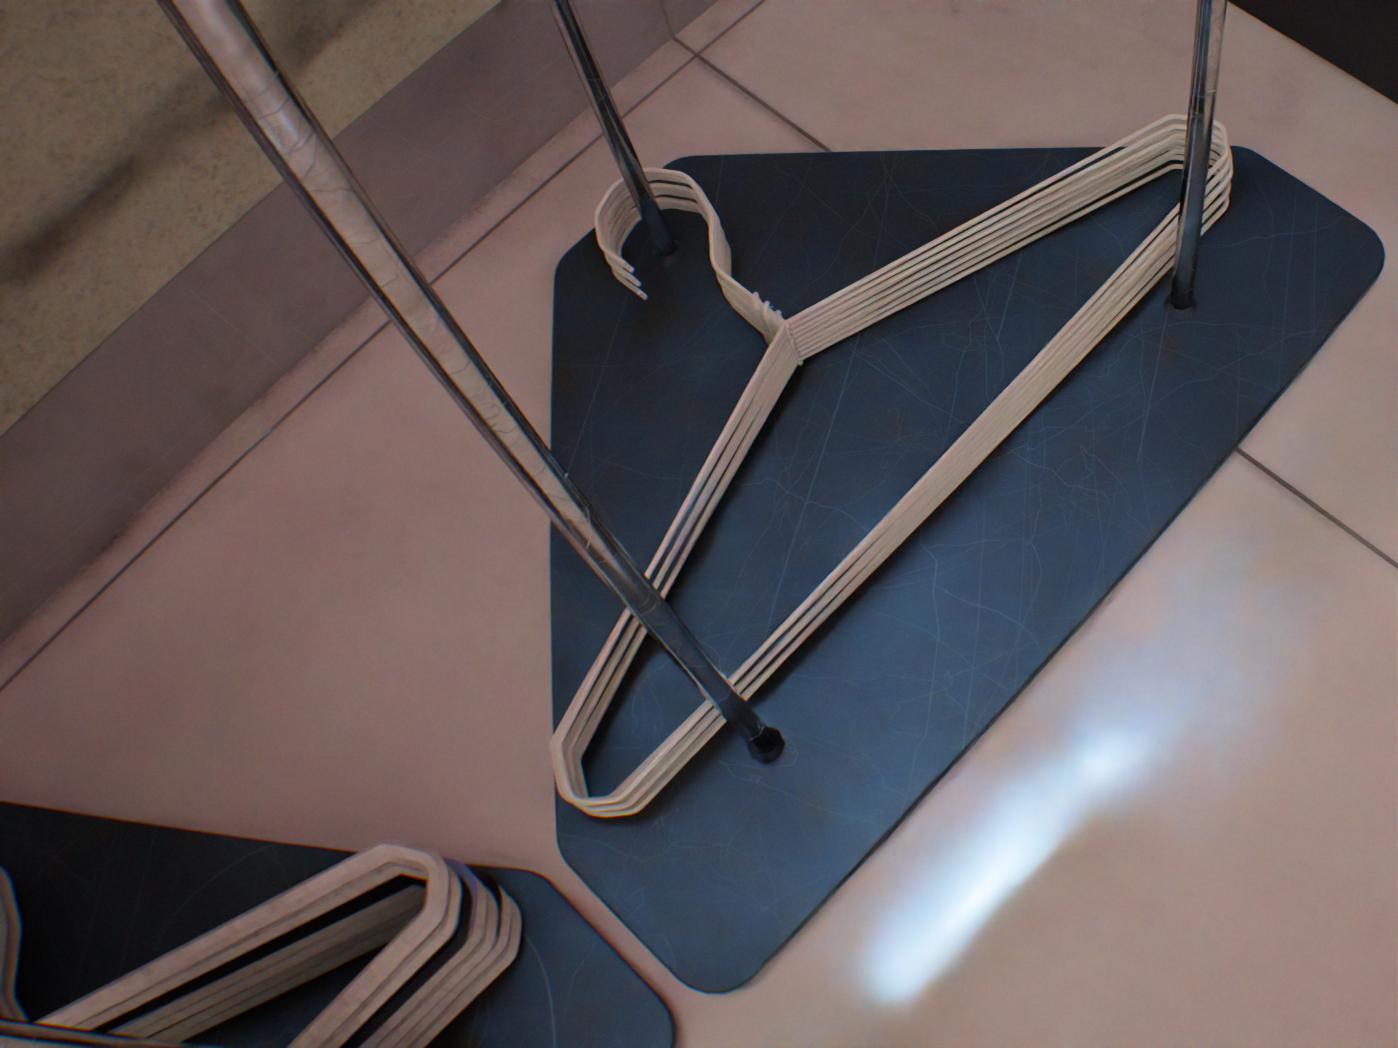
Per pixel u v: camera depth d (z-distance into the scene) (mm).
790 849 519
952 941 509
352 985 424
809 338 621
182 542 607
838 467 604
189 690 569
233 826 536
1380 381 626
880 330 638
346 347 660
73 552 593
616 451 612
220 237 577
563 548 589
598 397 626
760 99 726
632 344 640
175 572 599
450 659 575
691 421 618
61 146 486
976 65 731
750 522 592
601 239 629
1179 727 550
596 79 551
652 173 652
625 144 588
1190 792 536
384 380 649
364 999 424
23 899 506
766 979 503
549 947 500
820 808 527
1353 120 702
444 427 635
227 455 631
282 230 605
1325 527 591
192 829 535
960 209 670
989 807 537
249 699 567
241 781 547
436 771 549
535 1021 484
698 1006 498
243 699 567
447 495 616
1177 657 565
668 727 546
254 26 191
